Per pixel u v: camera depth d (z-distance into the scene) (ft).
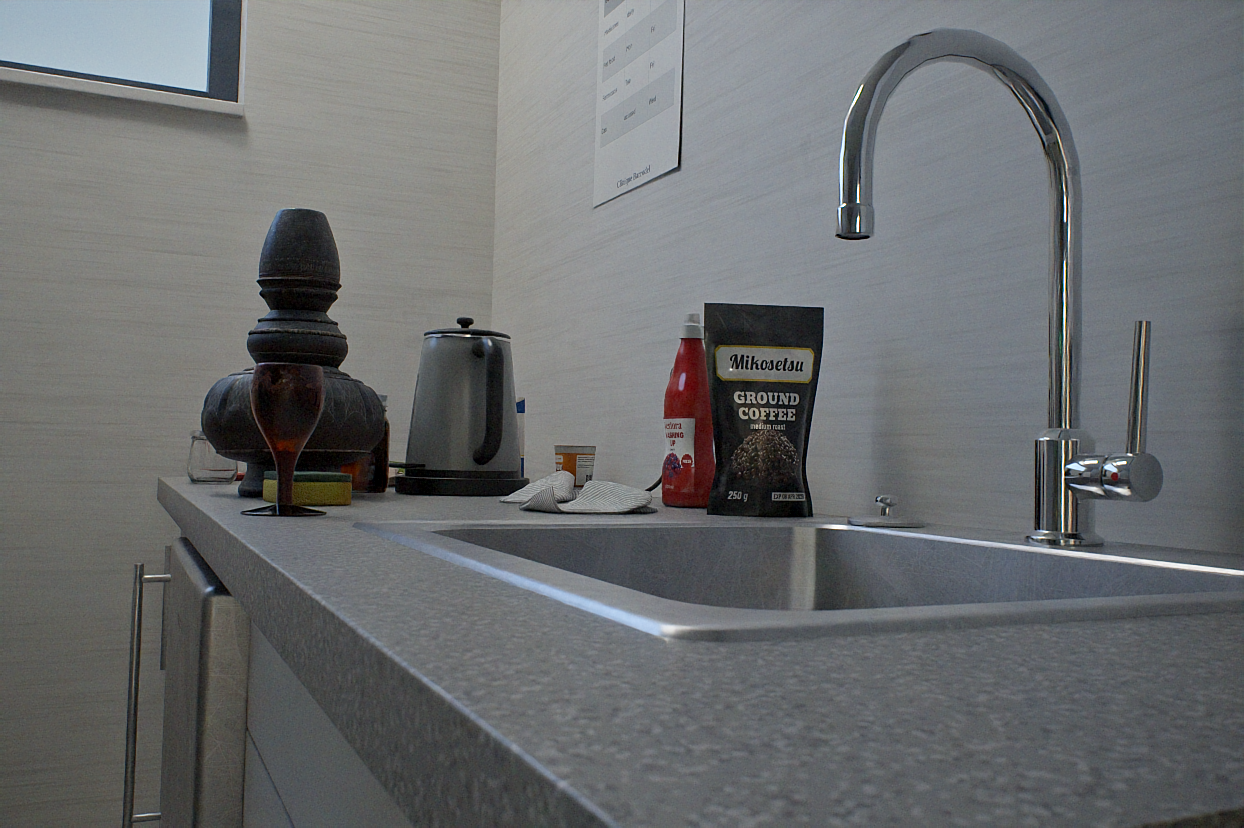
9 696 6.018
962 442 3.207
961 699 0.891
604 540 2.872
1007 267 3.073
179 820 3.485
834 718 0.815
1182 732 0.798
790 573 3.101
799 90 4.061
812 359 3.609
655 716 0.808
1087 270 2.819
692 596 2.969
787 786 0.644
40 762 6.073
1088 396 2.800
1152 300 2.638
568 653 1.052
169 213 6.446
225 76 6.933
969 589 2.595
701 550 2.995
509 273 6.994
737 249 4.422
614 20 5.633
